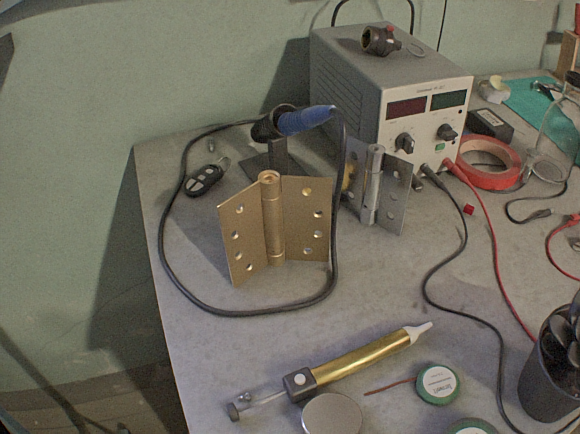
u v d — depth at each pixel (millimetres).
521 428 317
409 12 681
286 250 463
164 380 1118
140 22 538
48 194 645
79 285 792
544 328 325
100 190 682
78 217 697
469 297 429
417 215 520
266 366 380
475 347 385
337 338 401
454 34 742
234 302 433
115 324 902
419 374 360
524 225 504
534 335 389
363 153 463
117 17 520
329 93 572
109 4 503
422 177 574
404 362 379
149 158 617
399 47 500
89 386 1020
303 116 428
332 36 560
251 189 388
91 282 799
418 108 477
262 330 408
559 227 499
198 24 574
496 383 355
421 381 353
